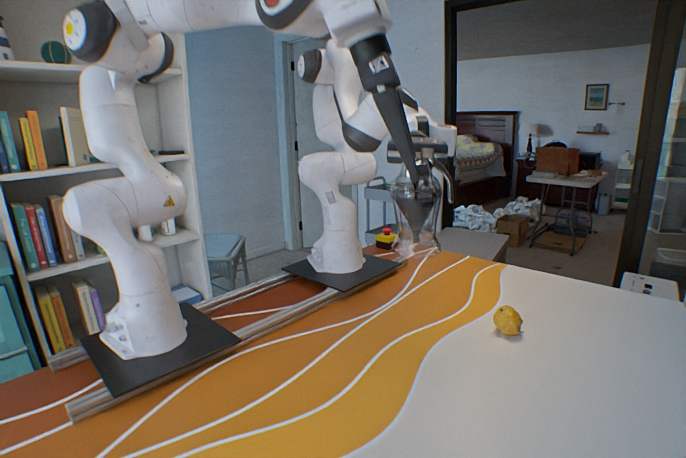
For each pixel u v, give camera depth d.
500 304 1.033
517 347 0.820
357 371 0.769
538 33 4.256
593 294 1.055
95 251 1.358
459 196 4.797
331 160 1.126
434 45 2.277
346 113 0.909
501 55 5.762
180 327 0.824
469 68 6.327
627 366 0.713
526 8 3.350
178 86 1.424
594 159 3.724
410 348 0.845
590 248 3.545
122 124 0.684
